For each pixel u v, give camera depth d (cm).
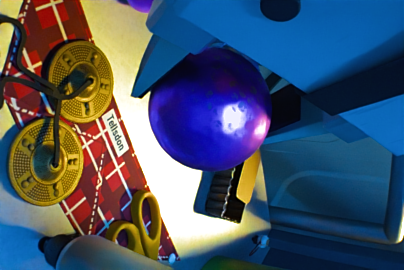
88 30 26.4
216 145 9.5
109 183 29.9
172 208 38.2
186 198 40.4
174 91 9.4
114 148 30.1
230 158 10.0
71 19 24.8
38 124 22.8
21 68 21.4
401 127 6.9
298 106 10.7
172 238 38.6
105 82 28.0
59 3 23.7
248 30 5.2
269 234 65.2
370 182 107.8
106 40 28.2
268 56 5.7
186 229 40.9
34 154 22.6
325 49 5.2
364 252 54.1
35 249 23.6
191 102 9.2
